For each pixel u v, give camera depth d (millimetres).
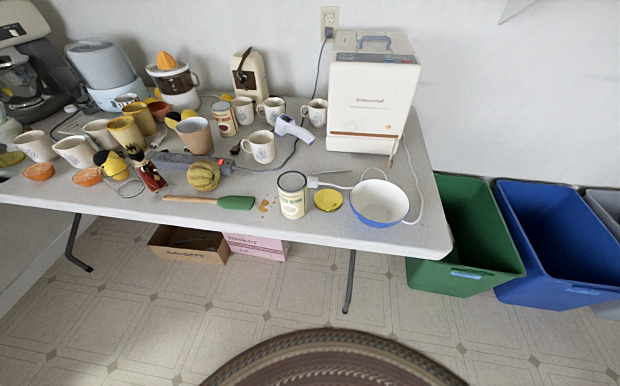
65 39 1106
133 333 1114
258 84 939
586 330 1115
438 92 1028
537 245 1365
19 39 892
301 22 916
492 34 854
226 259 1350
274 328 1125
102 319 1155
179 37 1023
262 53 1020
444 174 1299
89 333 1114
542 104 1000
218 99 1102
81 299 1219
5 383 991
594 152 1119
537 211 1364
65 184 730
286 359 1038
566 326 1126
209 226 646
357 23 891
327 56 990
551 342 1082
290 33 948
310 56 1000
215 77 1131
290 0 871
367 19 877
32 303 1206
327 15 881
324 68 1026
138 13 979
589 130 1049
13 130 799
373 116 700
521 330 1116
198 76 1140
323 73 1042
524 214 1393
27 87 921
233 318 1155
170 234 1445
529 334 1104
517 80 949
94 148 781
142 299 1217
